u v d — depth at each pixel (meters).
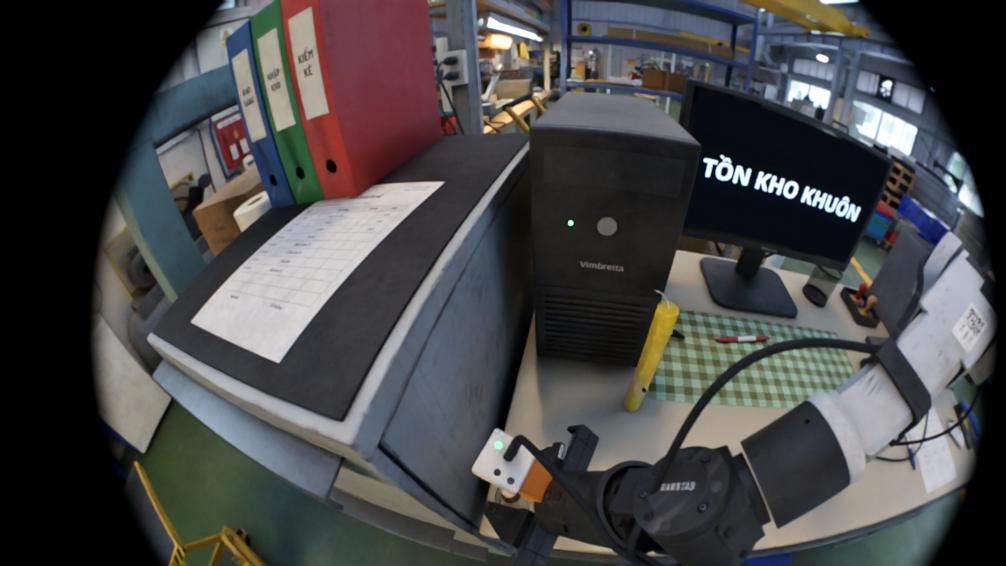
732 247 1.038
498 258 0.400
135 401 0.798
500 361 0.474
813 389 0.466
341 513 0.940
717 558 0.129
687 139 0.262
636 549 0.161
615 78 4.406
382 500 0.320
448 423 0.288
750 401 0.462
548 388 0.495
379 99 0.348
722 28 10.605
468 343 0.326
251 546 0.749
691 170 0.272
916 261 0.439
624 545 0.161
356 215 0.326
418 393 0.225
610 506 0.172
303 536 0.844
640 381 0.409
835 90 5.634
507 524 0.253
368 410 0.163
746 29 10.138
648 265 0.364
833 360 0.508
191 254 0.400
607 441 0.432
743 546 0.123
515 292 0.525
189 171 1.261
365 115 0.333
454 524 0.327
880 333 0.558
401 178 0.402
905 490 0.282
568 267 0.387
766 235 0.548
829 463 0.102
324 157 0.327
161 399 1.026
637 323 0.434
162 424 1.015
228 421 0.177
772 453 0.125
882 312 0.586
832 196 0.439
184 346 0.186
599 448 0.425
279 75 0.232
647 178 0.287
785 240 0.542
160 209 0.289
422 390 0.231
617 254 0.361
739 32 10.432
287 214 0.364
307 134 0.301
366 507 0.407
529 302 0.673
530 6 9.596
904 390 0.089
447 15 0.692
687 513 0.130
